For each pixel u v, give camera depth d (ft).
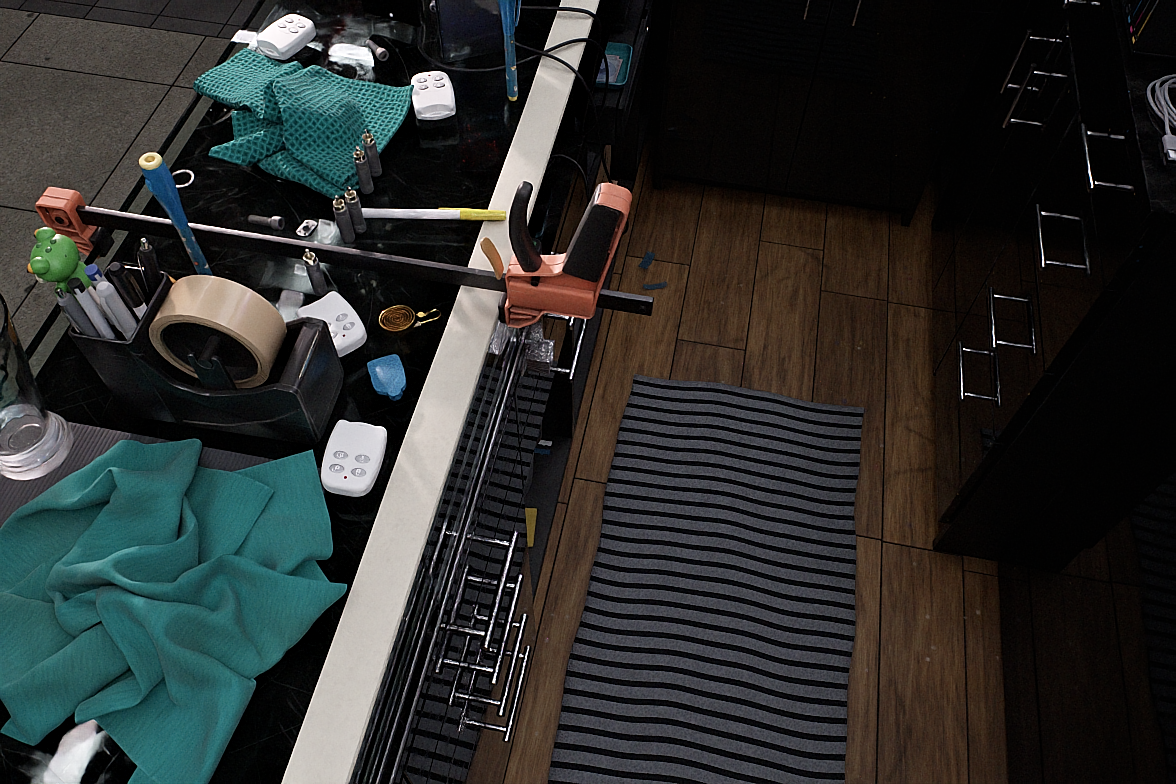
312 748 1.981
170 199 2.363
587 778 5.045
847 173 6.992
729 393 6.447
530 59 3.254
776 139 6.865
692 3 6.112
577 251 2.384
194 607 1.996
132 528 2.189
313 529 2.222
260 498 2.256
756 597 5.630
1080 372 4.246
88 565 2.041
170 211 2.397
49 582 2.087
